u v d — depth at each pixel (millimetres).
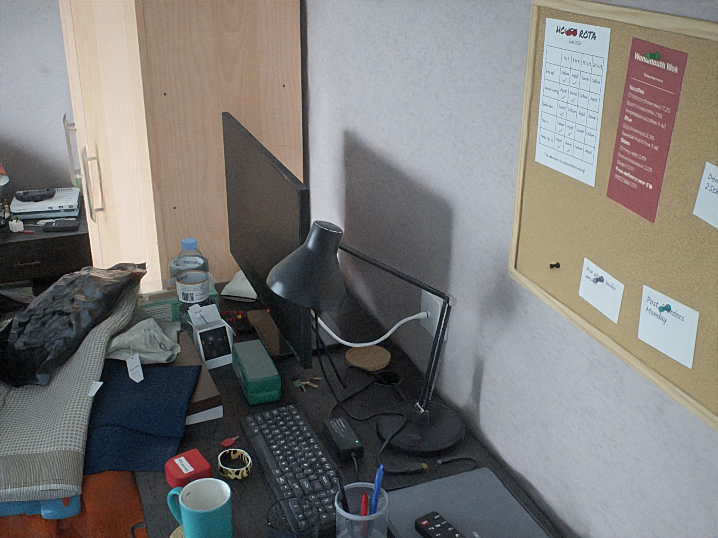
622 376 1150
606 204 1110
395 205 1833
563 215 1209
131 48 2122
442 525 1285
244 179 1873
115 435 1493
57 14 3474
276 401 1679
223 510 1238
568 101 1155
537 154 1248
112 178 2404
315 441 1518
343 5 1958
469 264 1538
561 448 1326
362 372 1786
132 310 1837
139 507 1536
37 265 3331
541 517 1363
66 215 3493
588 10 1079
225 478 1452
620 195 1078
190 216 2318
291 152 2353
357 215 2073
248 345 1768
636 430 1137
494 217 1425
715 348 956
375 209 1951
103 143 2383
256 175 1758
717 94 899
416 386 1735
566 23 1133
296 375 1766
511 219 1373
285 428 1558
